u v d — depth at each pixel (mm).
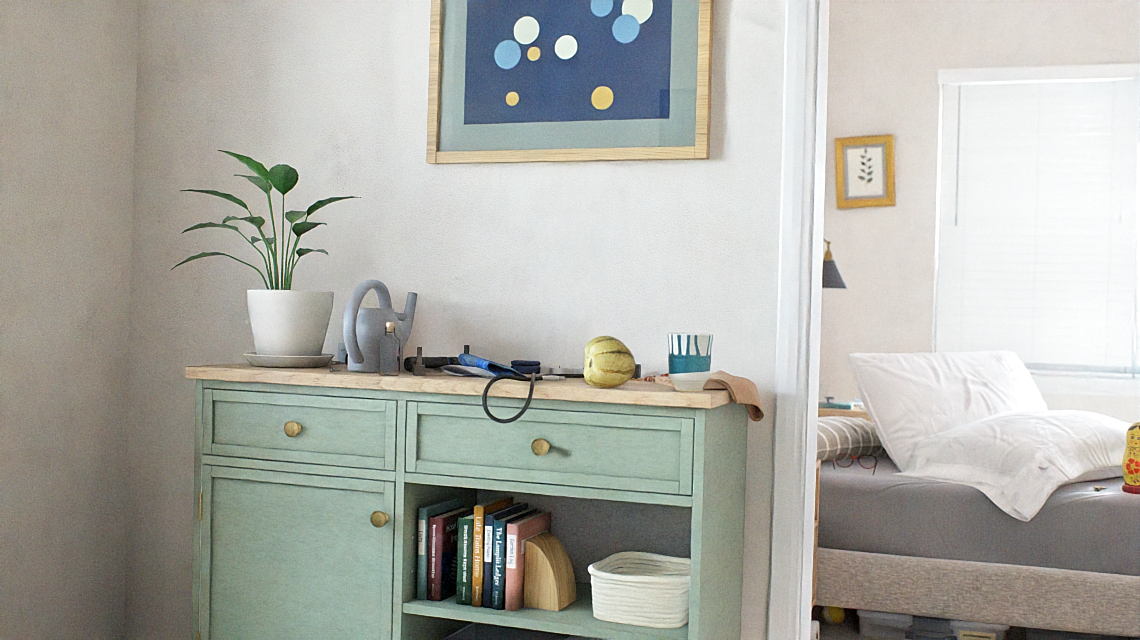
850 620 3690
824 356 6056
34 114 2607
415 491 2297
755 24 2372
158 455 2886
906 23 5905
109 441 2859
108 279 2840
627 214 2467
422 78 2630
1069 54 5641
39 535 2657
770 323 2364
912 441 3699
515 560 2224
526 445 2174
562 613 2218
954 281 5872
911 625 3503
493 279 2573
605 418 2113
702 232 2412
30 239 2609
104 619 2857
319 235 2724
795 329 2333
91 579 2813
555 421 2146
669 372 2099
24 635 2622
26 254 2600
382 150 2666
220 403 2407
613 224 2477
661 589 2130
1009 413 3692
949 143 5881
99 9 2779
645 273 2454
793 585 2340
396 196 2654
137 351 2907
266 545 2371
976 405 3910
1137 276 5628
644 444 2096
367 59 2679
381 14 2666
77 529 2767
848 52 6005
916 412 3752
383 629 2271
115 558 2888
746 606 2383
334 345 2711
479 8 2566
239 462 2383
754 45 2372
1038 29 5689
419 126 2633
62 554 2724
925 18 5873
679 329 2429
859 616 3741
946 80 5824
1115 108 5607
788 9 2332
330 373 2311
